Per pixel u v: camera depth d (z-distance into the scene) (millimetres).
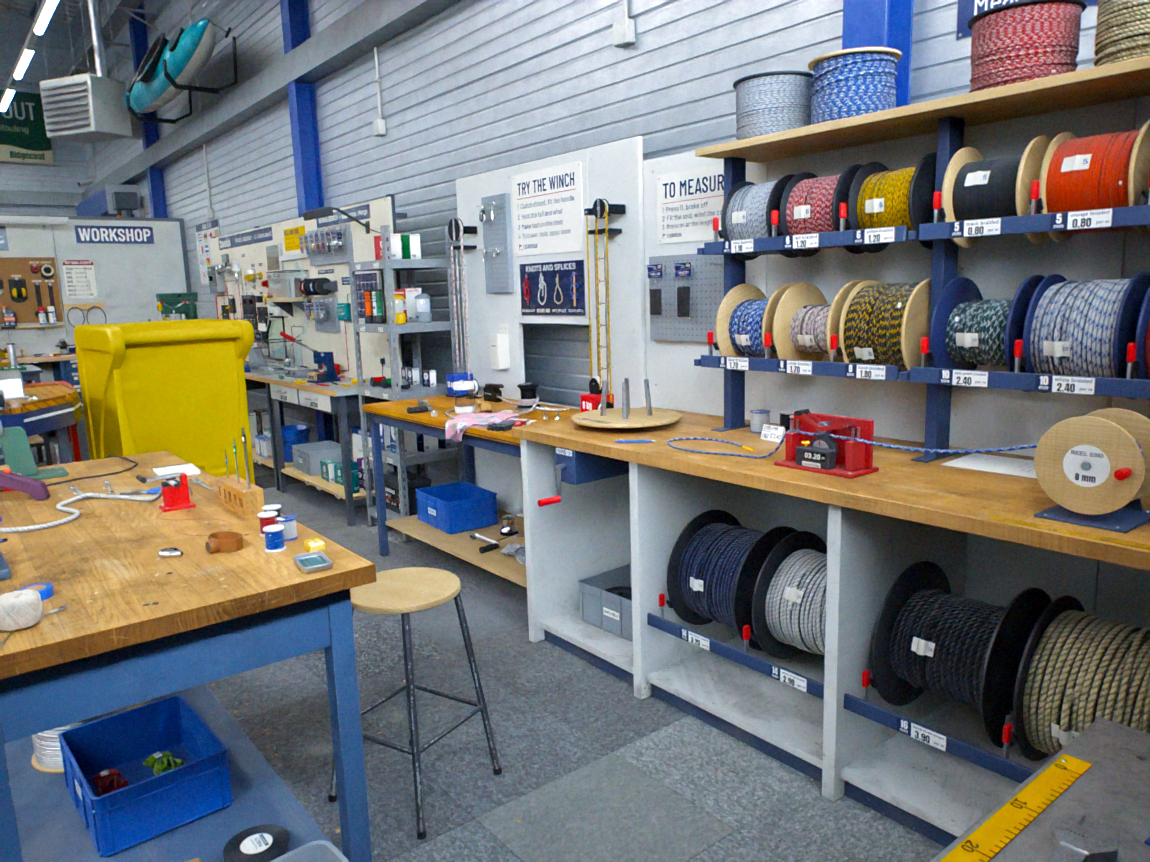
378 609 2184
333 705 1770
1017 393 2439
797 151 2806
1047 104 2159
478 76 4714
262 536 1943
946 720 2549
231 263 7698
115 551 1865
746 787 2386
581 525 3490
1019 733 1977
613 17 3807
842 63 2430
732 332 2901
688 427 3119
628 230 3606
